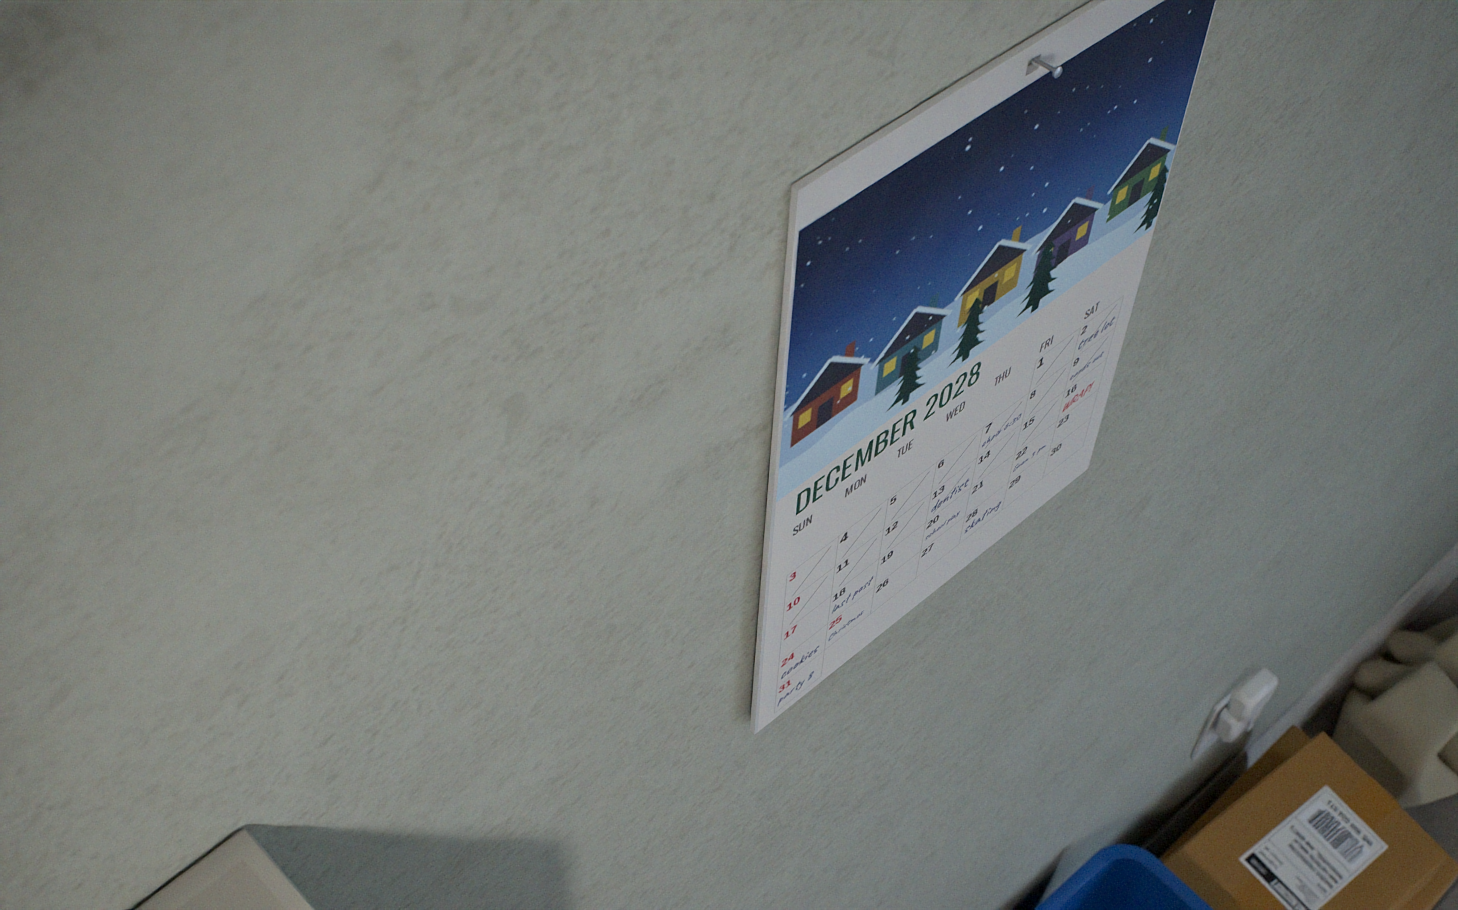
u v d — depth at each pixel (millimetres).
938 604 1326
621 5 676
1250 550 1870
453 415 769
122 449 636
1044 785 1879
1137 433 1396
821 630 1173
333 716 850
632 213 767
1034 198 1005
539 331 774
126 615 695
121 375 613
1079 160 1013
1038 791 1877
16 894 754
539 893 1150
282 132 595
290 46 573
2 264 543
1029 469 1252
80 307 579
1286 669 2407
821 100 811
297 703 821
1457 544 2757
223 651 756
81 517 642
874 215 897
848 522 1100
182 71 547
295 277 646
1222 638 2029
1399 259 1598
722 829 1306
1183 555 1703
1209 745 2328
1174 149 1092
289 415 692
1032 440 1223
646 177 757
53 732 706
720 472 969
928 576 1244
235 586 734
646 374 856
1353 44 1206
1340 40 1186
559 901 1180
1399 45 1268
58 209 546
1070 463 1300
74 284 571
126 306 594
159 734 759
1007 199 983
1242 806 2314
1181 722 2152
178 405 643
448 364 744
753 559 1064
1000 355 1103
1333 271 1486
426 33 613
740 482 992
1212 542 1746
